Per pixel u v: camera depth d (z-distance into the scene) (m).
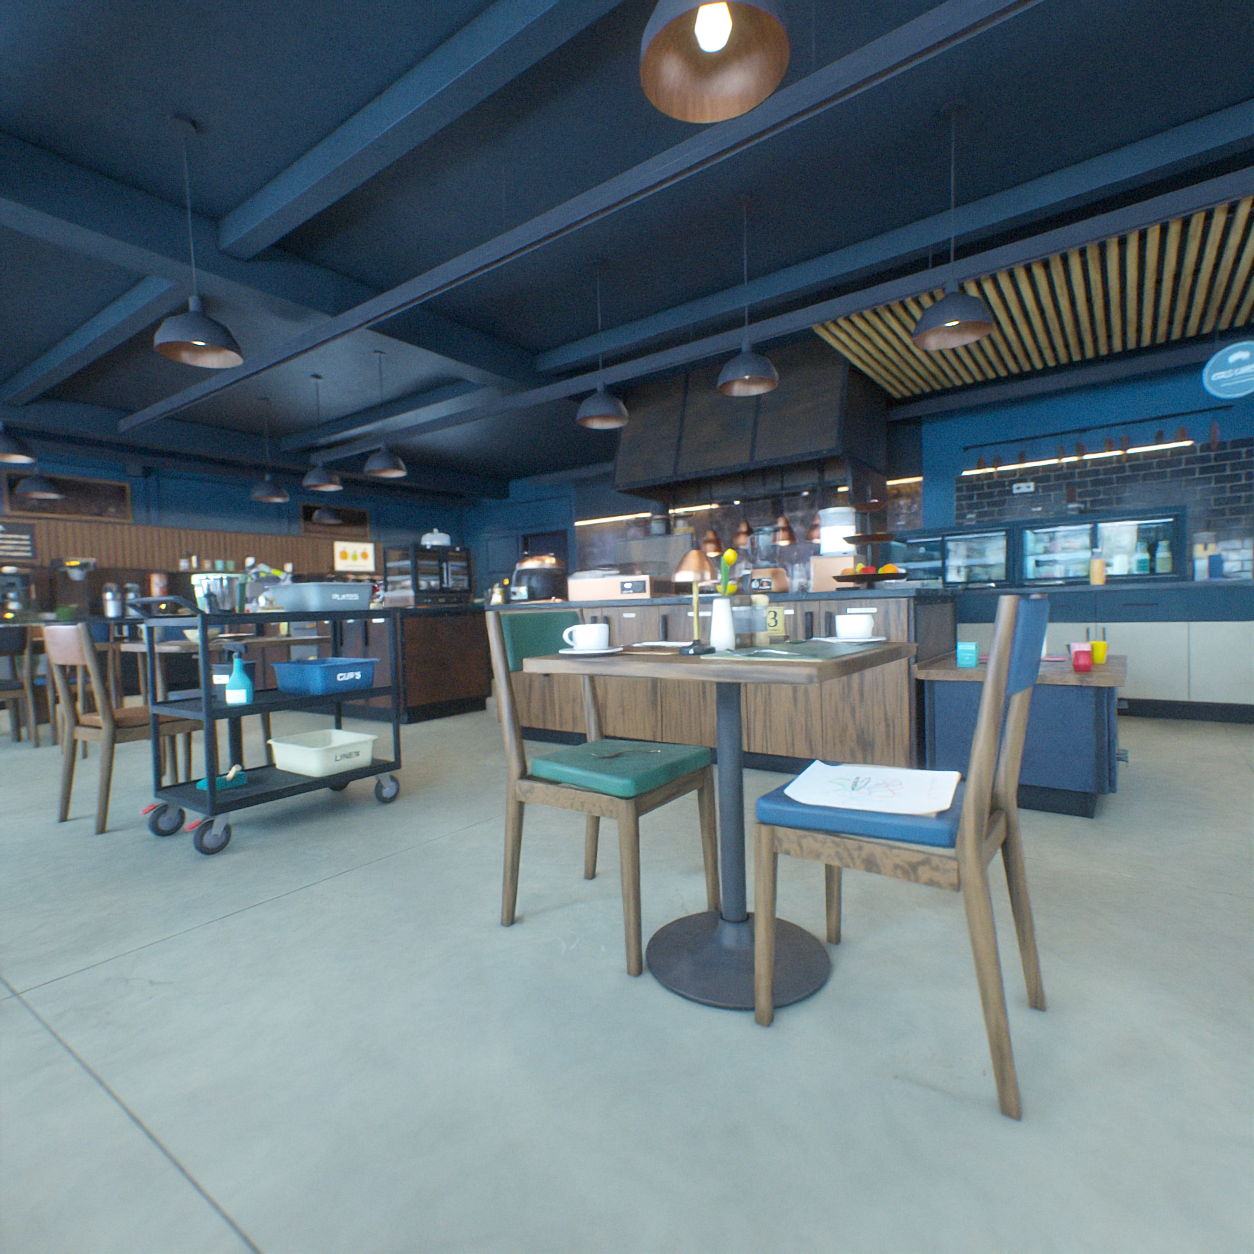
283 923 1.924
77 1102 1.259
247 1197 1.038
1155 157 3.449
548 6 2.404
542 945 1.739
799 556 8.694
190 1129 1.177
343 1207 1.011
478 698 5.746
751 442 5.949
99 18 2.621
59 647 2.849
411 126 2.947
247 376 5.172
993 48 2.863
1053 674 2.606
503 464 10.420
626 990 1.526
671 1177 1.037
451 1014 1.462
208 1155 1.120
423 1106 1.200
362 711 5.556
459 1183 1.041
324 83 2.921
